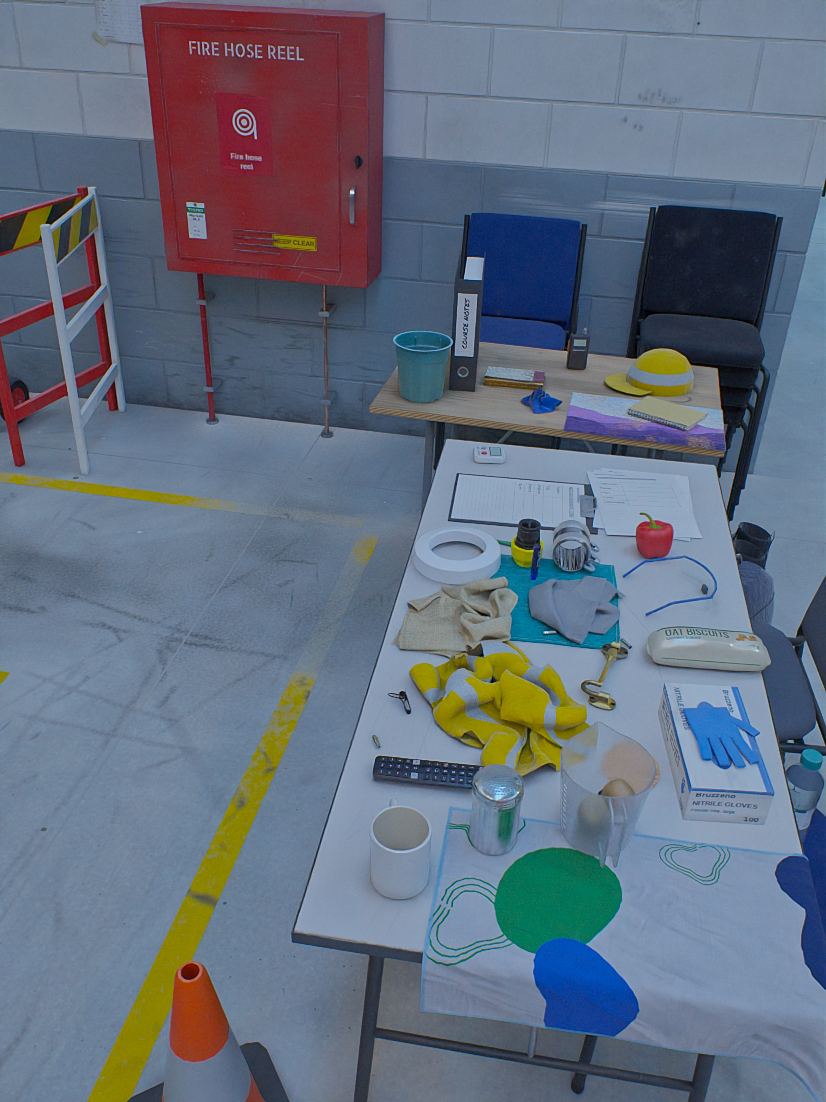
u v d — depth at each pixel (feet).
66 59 12.002
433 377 8.679
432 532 6.660
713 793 4.577
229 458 13.012
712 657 5.584
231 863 7.332
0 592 10.221
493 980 3.994
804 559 11.308
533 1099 5.907
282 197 11.587
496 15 10.853
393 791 4.775
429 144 11.701
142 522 11.528
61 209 12.258
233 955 6.674
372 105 11.043
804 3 10.244
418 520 11.780
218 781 8.041
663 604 6.220
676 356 9.123
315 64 10.747
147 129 12.258
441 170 11.833
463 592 6.011
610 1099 5.922
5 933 6.761
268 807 7.819
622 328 12.413
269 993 6.442
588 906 4.236
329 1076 5.985
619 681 5.551
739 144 11.058
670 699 5.090
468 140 11.592
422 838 4.306
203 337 13.246
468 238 11.735
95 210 12.589
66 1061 6.011
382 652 5.706
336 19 10.471
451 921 4.148
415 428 13.719
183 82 11.117
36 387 14.583
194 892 7.099
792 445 13.937
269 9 10.831
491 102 11.327
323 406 13.819
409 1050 6.142
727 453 13.017
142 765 8.167
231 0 11.295
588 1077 6.033
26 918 6.869
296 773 8.147
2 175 12.944
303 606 10.186
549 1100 5.905
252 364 13.690
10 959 6.592
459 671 5.294
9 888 7.079
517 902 4.241
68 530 11.320
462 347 8.852
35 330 14.077
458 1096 5.907
